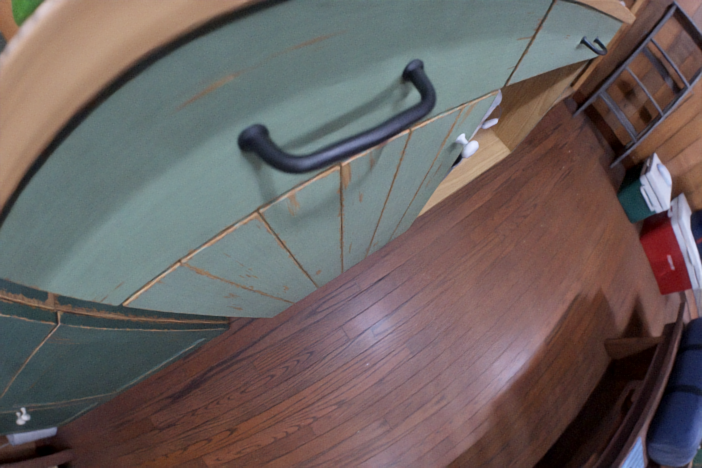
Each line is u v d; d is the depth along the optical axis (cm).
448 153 39.5
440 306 85.6
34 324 12.2
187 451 62.1
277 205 22.5
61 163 6.1
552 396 73.9
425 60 16.4
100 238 11.0
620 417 65.7
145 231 13.7
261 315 61.0
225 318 71.7
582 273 91.5
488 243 94.0
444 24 13.6
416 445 69.3
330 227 36.3
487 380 77.1
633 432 31.2
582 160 114.5
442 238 93.7
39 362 15.4
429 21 12.9
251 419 69.8
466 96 25.2
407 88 18.5
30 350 12.9
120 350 34.8
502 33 17.2
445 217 96.5
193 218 16.3
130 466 53.5
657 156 87.7
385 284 87.4
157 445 60.6
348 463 66.6
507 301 86.7
